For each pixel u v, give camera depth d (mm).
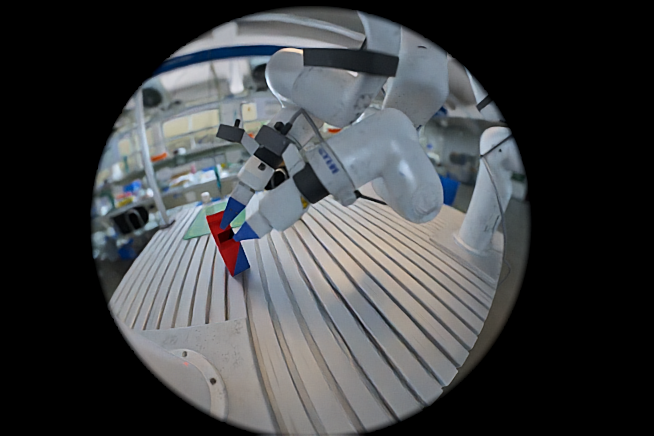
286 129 167
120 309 125
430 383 76
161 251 305
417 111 138
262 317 184
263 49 718
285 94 143
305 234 377
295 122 191
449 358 96
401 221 417
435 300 176
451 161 7365
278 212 150
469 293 167
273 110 1515
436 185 132
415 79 92
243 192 193
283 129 167
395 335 146
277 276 257
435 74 77
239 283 239
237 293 219
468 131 5483
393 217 442
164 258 280
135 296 165
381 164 145
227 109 3453
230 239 266
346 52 71
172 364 59
